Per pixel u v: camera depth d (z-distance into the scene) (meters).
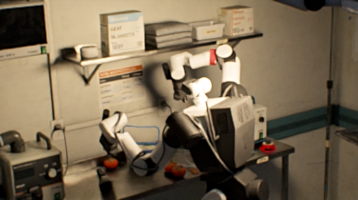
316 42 4.281
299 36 4.182
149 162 2.792
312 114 4.380
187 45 3.414
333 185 4.652
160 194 3.830
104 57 3.183
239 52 3.930
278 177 4.362
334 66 4.430
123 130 3.484
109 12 3.377
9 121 3.200
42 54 3.051
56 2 3.201
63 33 3.258
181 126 2.670
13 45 2.948
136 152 2.870
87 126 3.436
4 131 3.197
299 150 4.419
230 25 3.620
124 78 3.515
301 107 4.337
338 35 4.349
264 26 3.996
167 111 3.721
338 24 4.331
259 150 3.689
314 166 4.541
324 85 4.416
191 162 3.543
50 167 2.998
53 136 3.349
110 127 2.900
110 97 3.492
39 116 3.285
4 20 2.899
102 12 3.354
